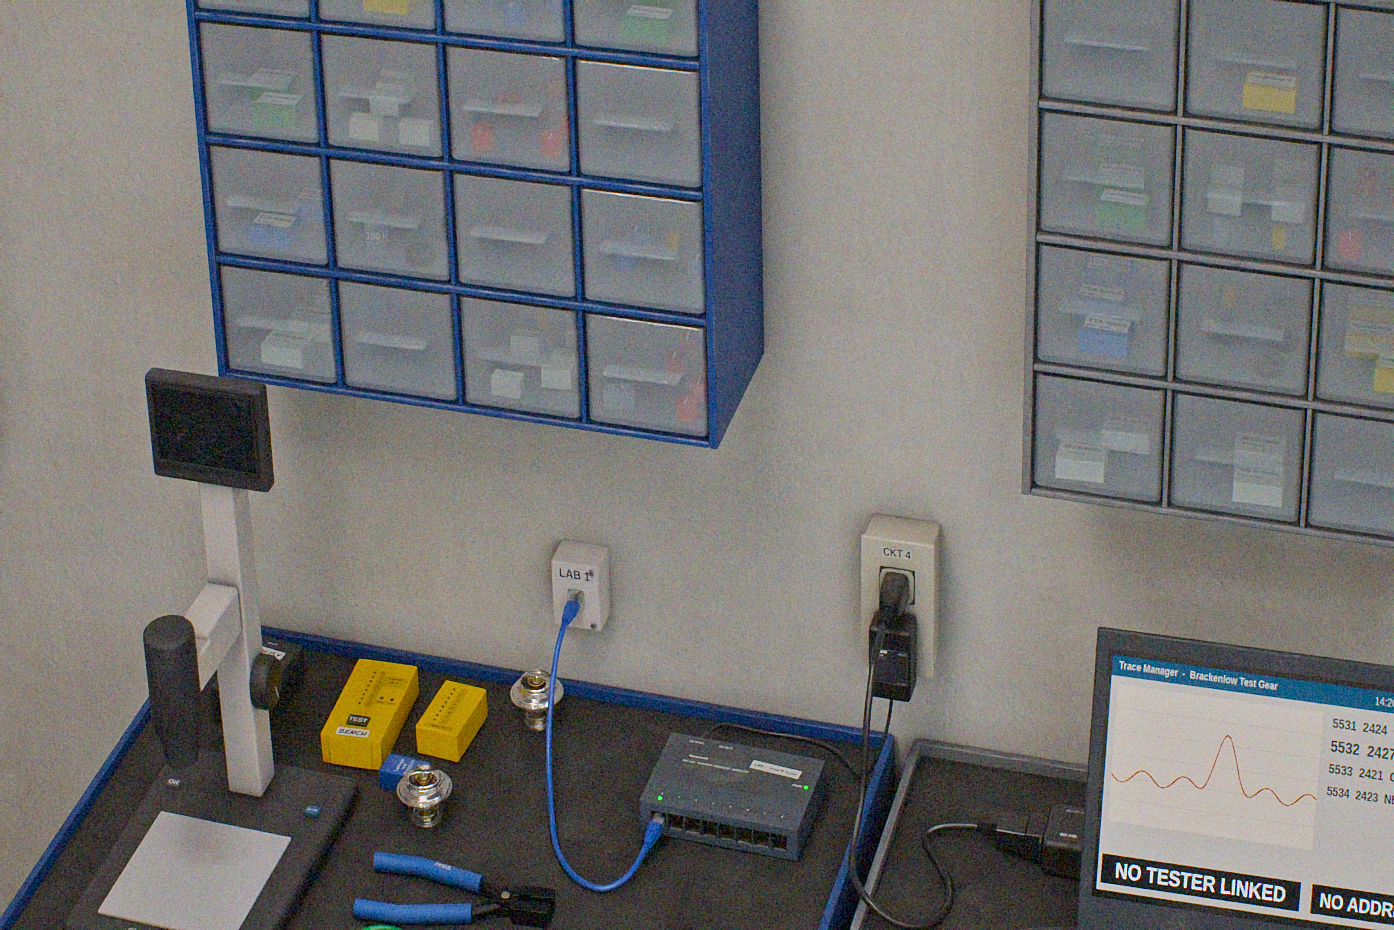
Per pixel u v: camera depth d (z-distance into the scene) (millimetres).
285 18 2613
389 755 2879
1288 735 2529
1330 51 2330
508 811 2834
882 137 2657
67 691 3200
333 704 2982
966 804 2816
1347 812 2523
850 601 2852
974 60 2601
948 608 2822
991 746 2866
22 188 2965
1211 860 2562
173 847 2761
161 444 2688
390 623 3029
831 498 2815
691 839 2785
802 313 2749
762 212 2722
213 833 2776
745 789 2794
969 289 2688
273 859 2742
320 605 3048
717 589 2893
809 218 2710
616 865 2763
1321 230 2390
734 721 2934
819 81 2655
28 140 2940
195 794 2830
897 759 2904
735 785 2800
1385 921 2526
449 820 2826
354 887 2750
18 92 2922
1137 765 2569
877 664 2709
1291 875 2544
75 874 2776
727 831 2780
